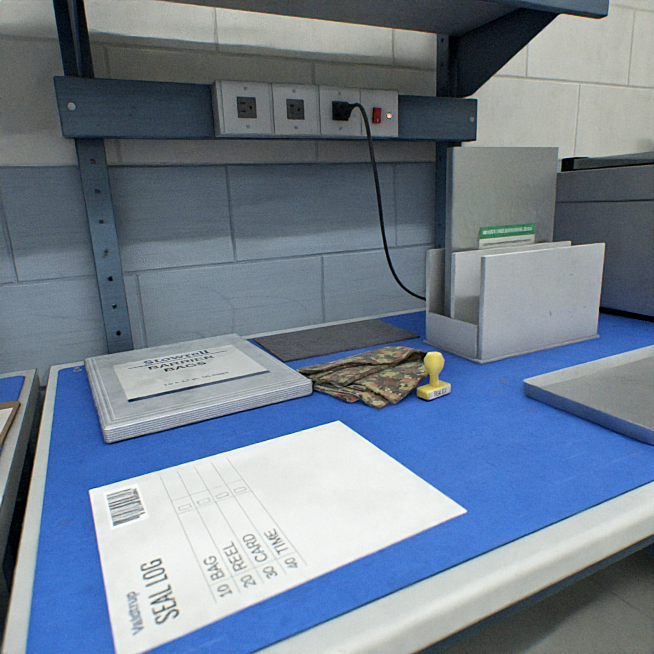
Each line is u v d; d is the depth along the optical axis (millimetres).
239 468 511
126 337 940
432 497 447
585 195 1065
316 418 624
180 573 368
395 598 341
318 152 1101
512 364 786
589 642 1296
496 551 382
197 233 1024
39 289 921
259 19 991
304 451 540
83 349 975
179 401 634
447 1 908
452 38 1111
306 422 614
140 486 486
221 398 637
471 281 839
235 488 475
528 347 833
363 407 650
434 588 348
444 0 902
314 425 604
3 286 896
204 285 1052
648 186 945
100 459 545
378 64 1120
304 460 521
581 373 713
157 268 1004
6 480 515
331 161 1118
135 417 591
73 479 507
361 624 322
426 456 521
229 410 638
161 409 611
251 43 994
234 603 339
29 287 914
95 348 984
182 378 718
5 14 820
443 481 474
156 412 603
